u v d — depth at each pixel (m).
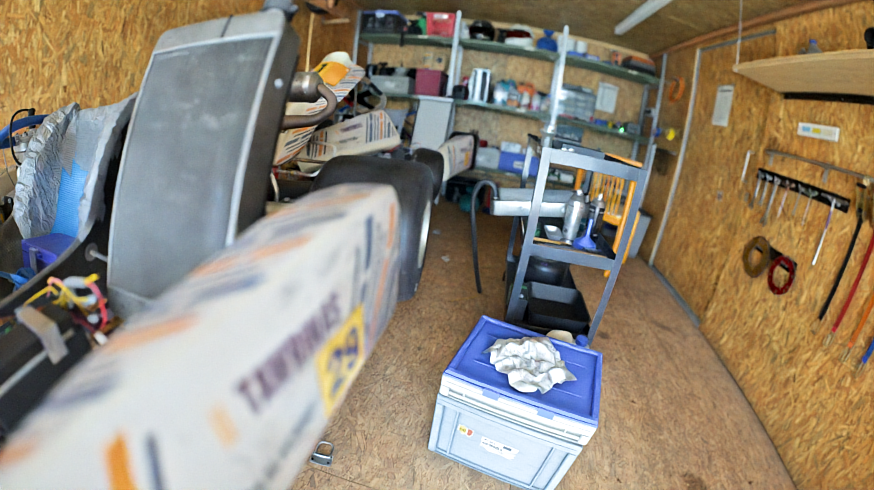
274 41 0.330
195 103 0.339
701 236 1.905
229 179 0.336
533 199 1.056
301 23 2.120
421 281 1.953
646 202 2.839
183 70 0.341
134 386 0.129
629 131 2.893
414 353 1.374
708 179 1.868
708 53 1.788
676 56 2.259
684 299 2.003
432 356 1.369
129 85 1.002
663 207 2.483
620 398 1.193
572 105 3.054
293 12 0.359
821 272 0.818
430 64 3.120
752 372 1.141
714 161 1.798
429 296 1.810
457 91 3.026
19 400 0.154
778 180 1.112
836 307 0.705
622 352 1.485
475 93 2.990
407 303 1.721
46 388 0.196
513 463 0.821
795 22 0.834
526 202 1.383
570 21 2.499
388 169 0.582
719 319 1.525
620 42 2.686
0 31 0.328
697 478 0.793
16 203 0.359
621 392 1.226
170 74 0.343
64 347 0.228
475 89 2.976
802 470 0.624
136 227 0.343
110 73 0.884
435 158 1.486
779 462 0.751
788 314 0.986
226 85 0.335
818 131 0.819
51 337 0.210
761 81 1.058
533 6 2.332
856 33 0.470
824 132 0.782
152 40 1.031
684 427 1.021
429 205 0.694
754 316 1.228
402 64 3.157
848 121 0.640
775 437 0.847
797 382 0.830
